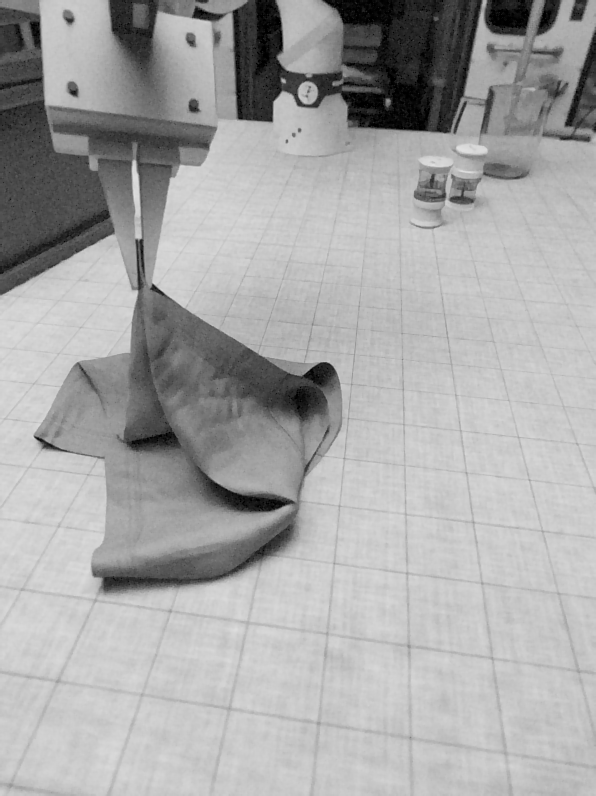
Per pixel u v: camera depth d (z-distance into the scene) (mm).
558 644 321
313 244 747
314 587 346
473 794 263
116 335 561
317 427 453
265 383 432
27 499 394
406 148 1122
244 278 665
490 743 280
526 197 914
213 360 401
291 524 383
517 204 887
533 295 651
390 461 433
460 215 843
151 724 283
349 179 961
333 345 558
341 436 454
